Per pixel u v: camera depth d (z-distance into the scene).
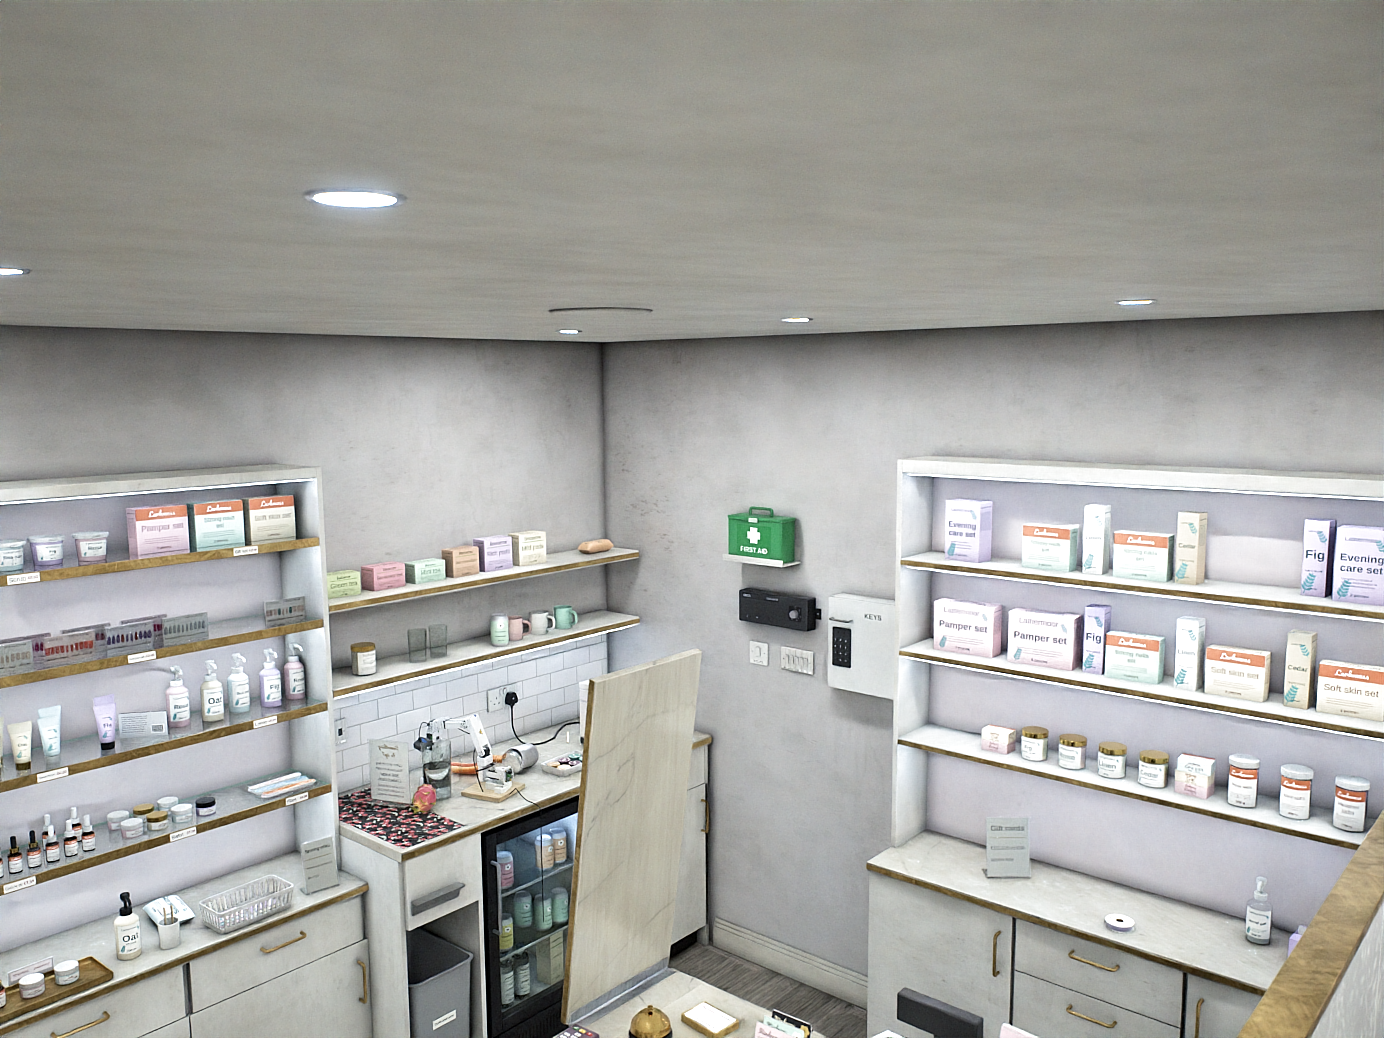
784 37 0.541
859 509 3.962
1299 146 0.809
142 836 3.392
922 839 3.807
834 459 4.009
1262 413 3.076
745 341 4.218
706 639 4.498
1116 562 3.241
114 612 3.280
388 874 3.459
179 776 3.465
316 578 3.527
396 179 0.909
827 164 0.861
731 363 4.272
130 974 2.998
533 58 0.573
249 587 3.591
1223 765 3.223
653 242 1.336
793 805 4.291
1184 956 3.022
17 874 3.135
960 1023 1.968
